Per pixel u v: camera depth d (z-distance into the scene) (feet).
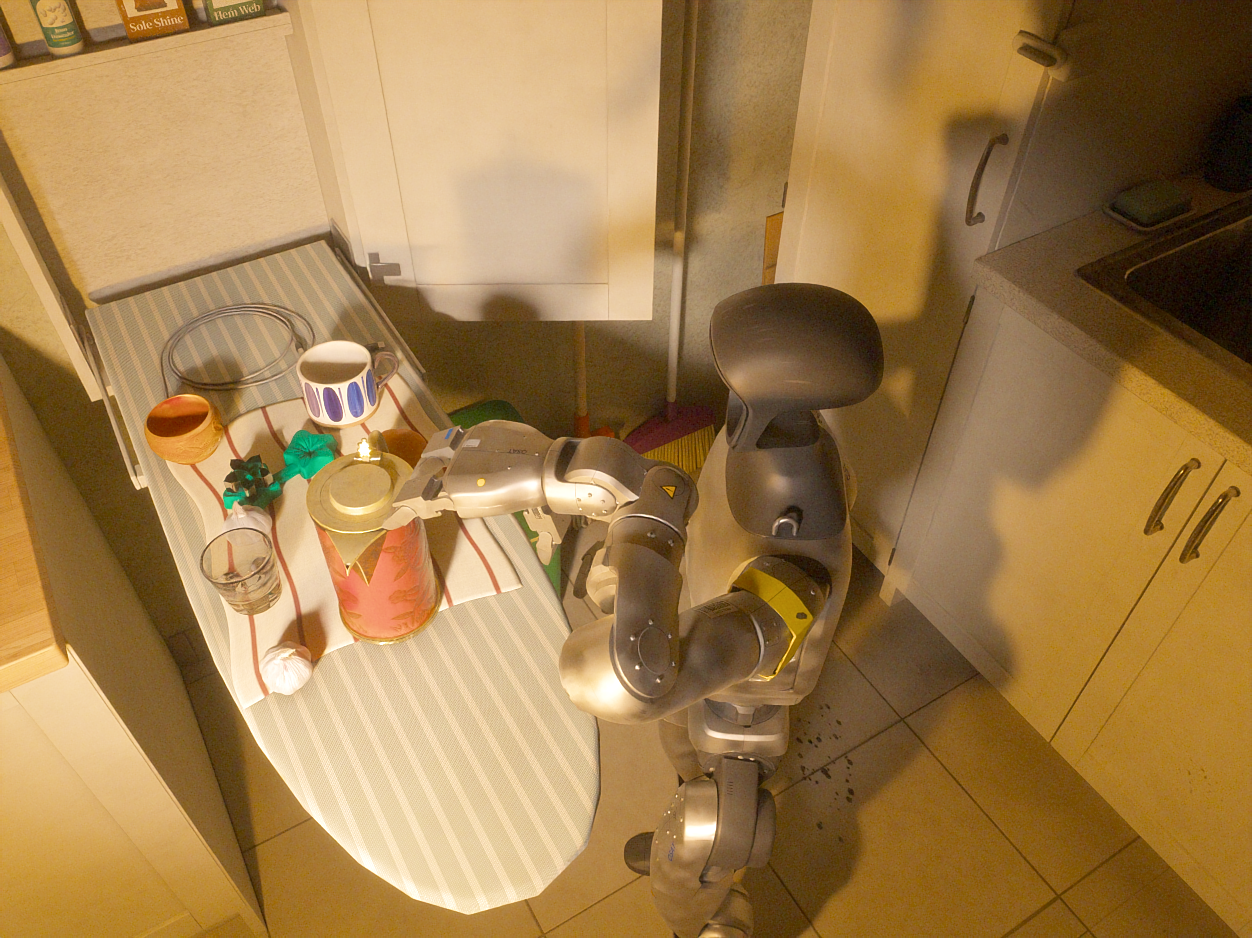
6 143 4.259
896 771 6.293
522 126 4.459
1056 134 4.719
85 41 4.174
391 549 3.070
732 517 2.891
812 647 3.040
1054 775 6.276
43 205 4.490
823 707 6.608
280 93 4.723
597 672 2.188
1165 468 4.622
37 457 4.607
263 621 3.444
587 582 2.369
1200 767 5.111
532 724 3.173
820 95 5.698
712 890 3.908
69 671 3.648
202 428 3.857
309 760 3.085
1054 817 6.085
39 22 3.941
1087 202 5.242
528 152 4.549
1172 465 4.551
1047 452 5.227
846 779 6.249
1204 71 5.039
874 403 6.369
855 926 5.636
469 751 3.108
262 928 5.557
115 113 4.407
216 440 3.936
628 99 4.365
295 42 4.431
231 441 4.061
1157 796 5.458
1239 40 5.027
